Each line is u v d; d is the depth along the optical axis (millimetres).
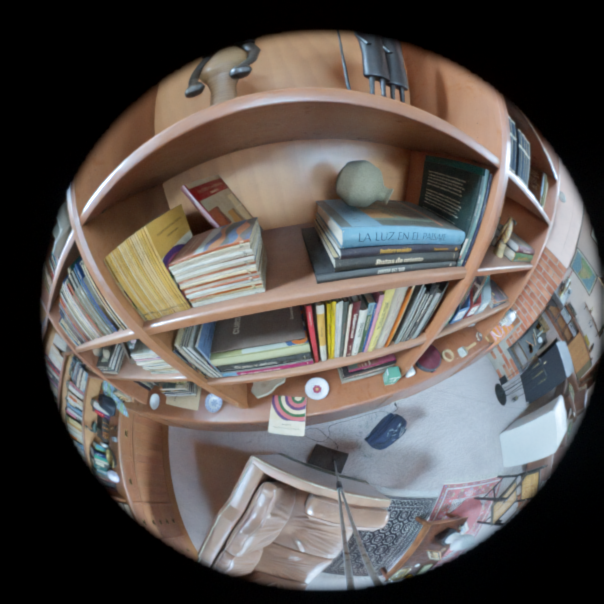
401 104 93
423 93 149
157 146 70
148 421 907
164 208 347
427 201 398
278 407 825
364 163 278
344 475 1033
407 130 172
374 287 341
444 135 130
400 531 474
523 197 218
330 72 146
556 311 1585
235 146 263
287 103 93
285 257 410
